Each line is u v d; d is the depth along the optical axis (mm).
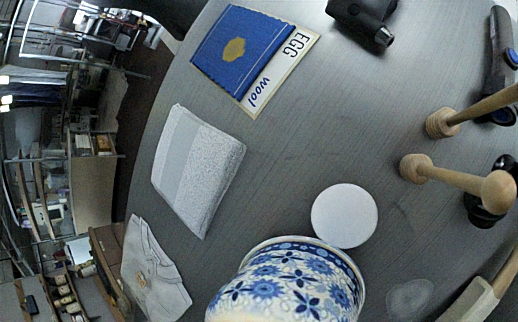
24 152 2025
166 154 216
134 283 362
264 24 156
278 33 150
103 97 3079
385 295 123
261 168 177
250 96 176
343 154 141
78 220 1970
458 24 72
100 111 3177
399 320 113
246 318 69
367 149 132
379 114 125
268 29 155
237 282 92
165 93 249
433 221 106
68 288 733
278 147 167
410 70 108
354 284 103
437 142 103
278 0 155
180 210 212
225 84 182
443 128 83
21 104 365
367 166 132
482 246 77
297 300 72
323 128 147
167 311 289
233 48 175
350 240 119
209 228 215
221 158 179
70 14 1262
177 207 215
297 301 72
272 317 67
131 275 361
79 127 2855
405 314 110
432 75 98
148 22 2054
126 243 341
